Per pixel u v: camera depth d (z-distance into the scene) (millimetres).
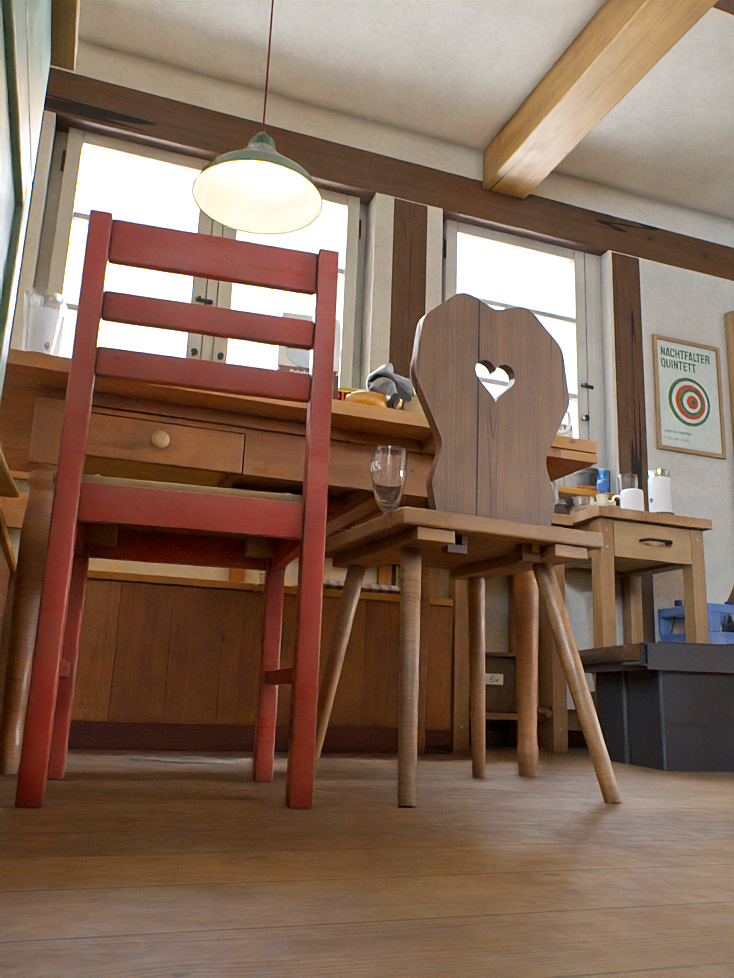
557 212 3659
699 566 3009
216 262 1327
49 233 2967
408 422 1797
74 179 2996
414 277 3335
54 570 1157
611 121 3374
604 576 2861
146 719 2248
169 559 1557
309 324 1346
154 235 1310
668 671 2221
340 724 2427
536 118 3160
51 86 2975
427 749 2494
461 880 746
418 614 1385
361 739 2431
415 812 1184
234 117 3204
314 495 1279
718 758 2194
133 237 1300
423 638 2465
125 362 1254
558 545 1478
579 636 3259
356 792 1406
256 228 2422
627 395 3584
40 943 519
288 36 2999
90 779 1455
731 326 3822
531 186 3514
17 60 658
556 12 2852
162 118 3099
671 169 3660
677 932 599
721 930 609
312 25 2946
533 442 1543
